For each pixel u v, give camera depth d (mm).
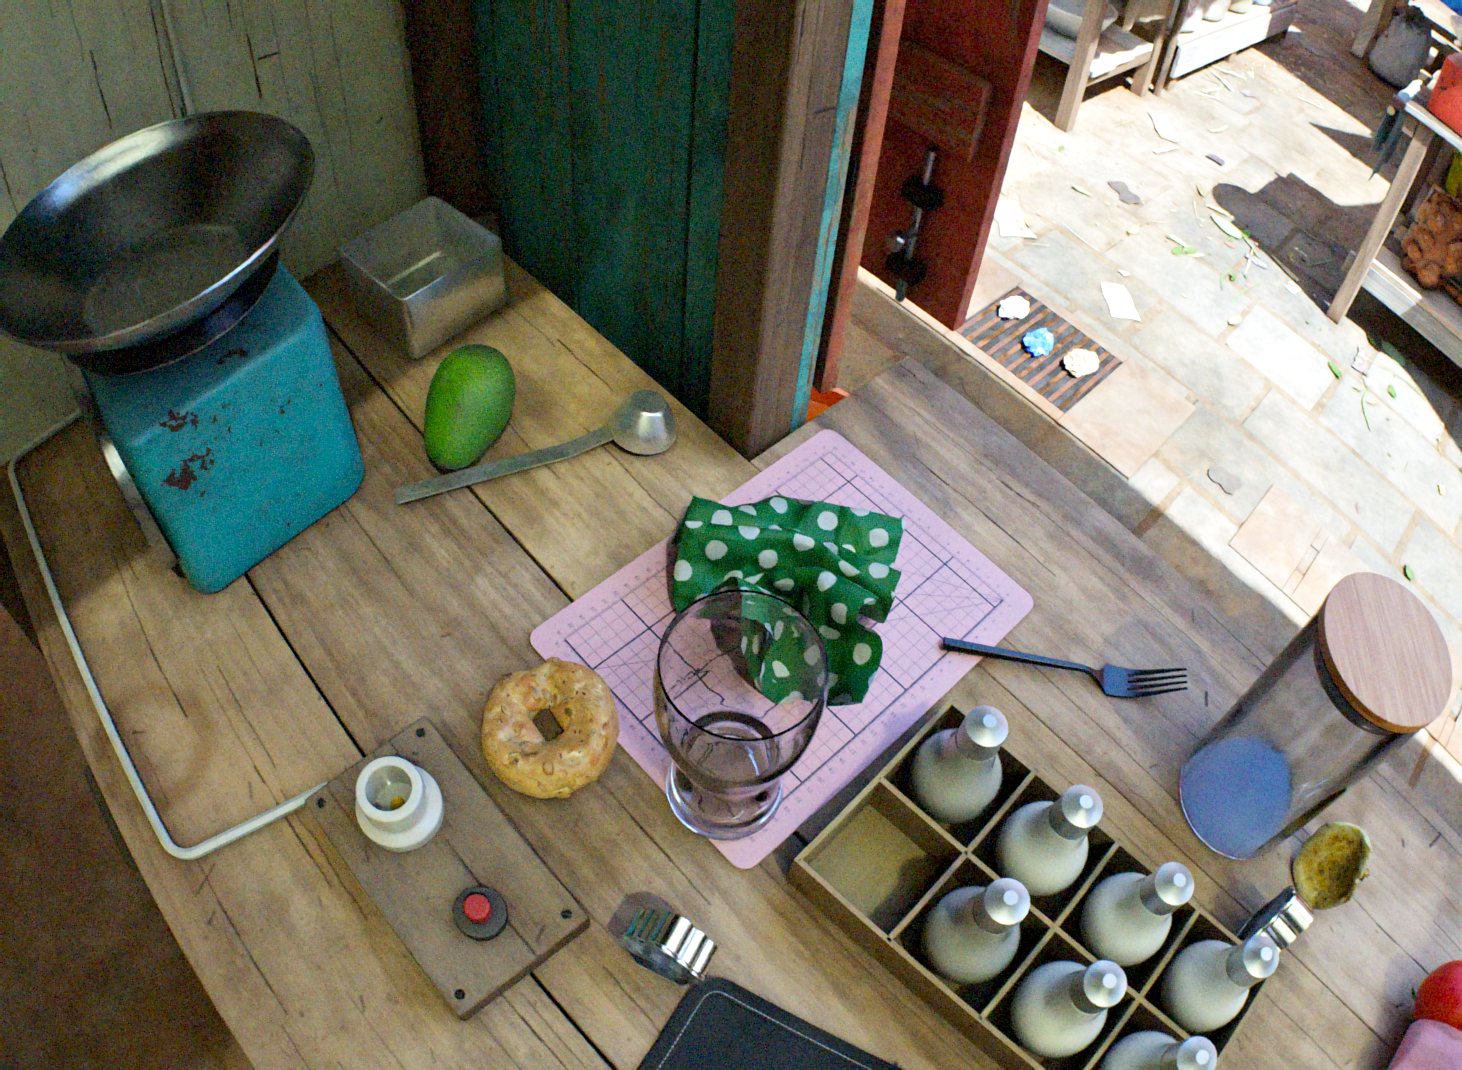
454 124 914
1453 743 1654
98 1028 1214
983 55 687
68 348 469
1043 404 2124
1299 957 562
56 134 649
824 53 538
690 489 771
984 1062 528
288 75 790
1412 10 3475
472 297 844
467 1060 513
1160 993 529
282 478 671
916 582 729
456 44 849
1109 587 739
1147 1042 483
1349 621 481
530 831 604
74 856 1381
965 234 808
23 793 1430
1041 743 658
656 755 638
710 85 661
